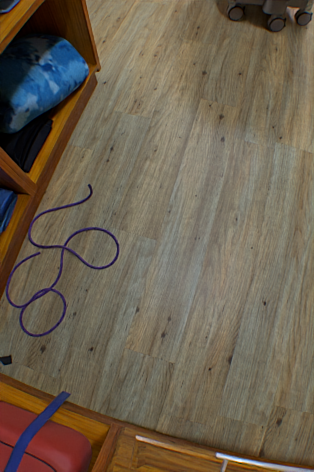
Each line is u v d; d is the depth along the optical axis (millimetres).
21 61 658
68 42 779
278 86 977
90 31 771
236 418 678
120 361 728
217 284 779
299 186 858
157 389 706
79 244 820
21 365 726
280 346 727
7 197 711
